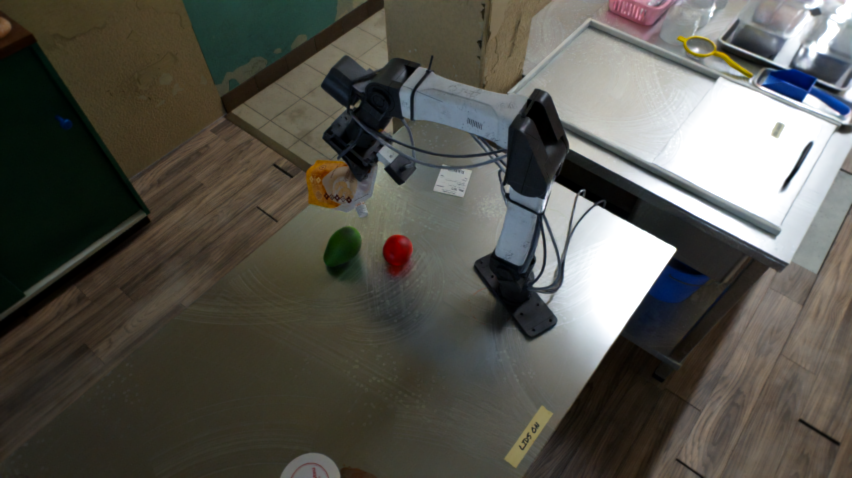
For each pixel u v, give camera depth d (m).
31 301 2.063
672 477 1.744
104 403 1.002
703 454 1.783
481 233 1.216
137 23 2.107
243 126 2.627
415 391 1.015
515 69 1.545
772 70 1.595
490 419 0.986
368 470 0.937
